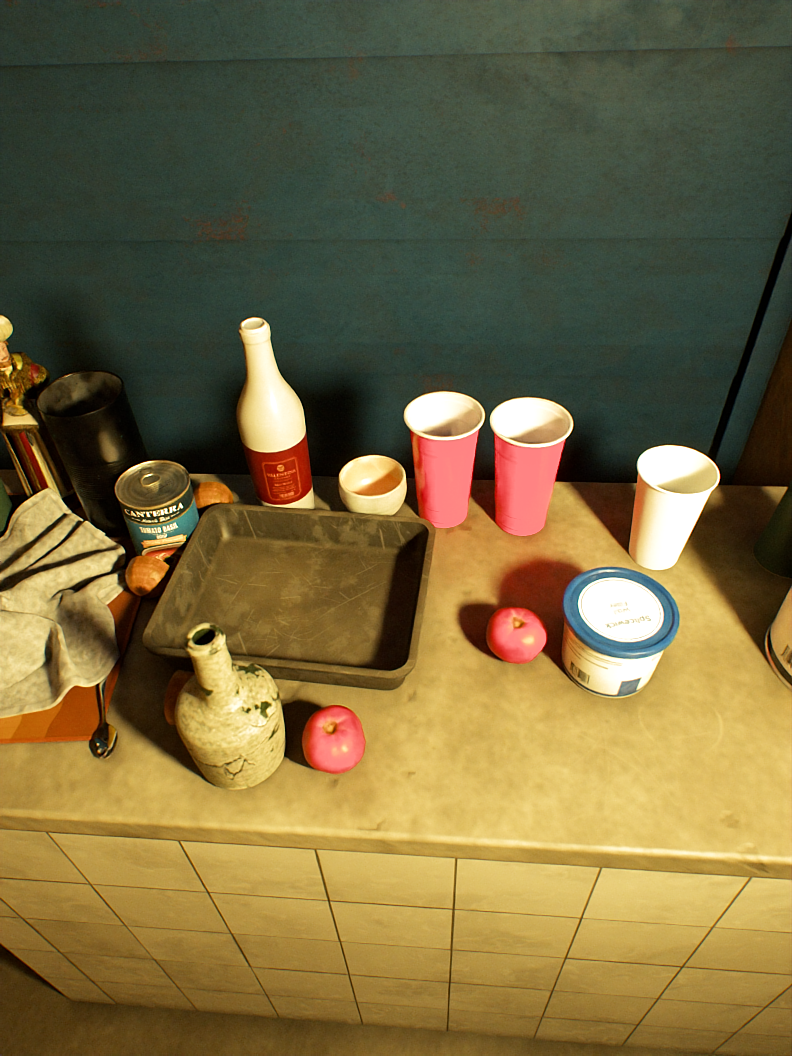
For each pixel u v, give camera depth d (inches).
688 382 64.56
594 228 55.28
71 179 55.78
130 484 34.74
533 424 36.20
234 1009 50.83
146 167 54.73
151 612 34.75
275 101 50.97
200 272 60.57
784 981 37.73
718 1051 48.53
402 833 26.67
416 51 47.96
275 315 62.76
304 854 31.16
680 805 27.04
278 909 36.13
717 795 27.26
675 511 32.32
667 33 46.23
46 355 67.39
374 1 46.26
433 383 66.66
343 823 27.01
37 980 53.78
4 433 34.50
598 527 37.81
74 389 35.97
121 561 36.25
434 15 46.53
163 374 68.26
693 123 49.91
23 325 65.38
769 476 60.78
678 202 53.53
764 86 48.10
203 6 47.15
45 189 56.46
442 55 48.30
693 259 56.67
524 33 46.82
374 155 52.91
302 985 45.28
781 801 27.01
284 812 27.40
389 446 72.06
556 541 37.19
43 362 67.95
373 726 29.89
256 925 38.07
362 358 65.03
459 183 53.79
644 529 34.04
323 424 70.83
